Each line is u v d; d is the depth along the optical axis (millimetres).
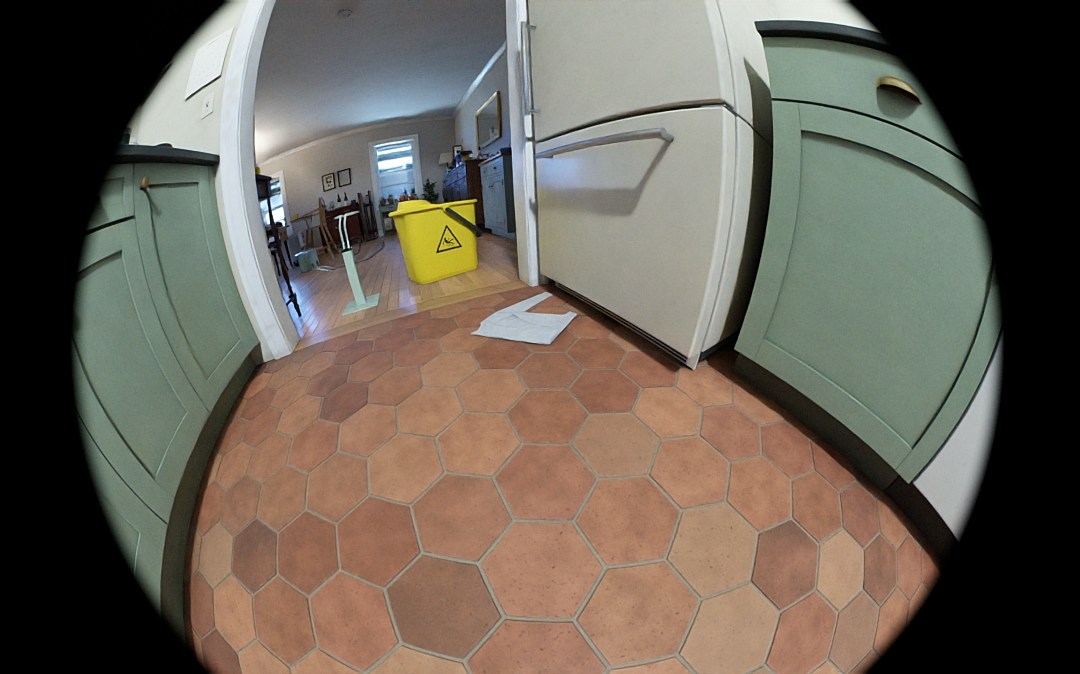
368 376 679
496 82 2168
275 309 721
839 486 257
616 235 657
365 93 2021
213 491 247
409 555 292
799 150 235
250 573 152
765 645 95
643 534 318
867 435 223
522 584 267
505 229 2305
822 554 170
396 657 143
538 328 850
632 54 336
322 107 1860
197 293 343
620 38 325
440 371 695
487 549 314
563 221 855
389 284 1446
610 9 274
